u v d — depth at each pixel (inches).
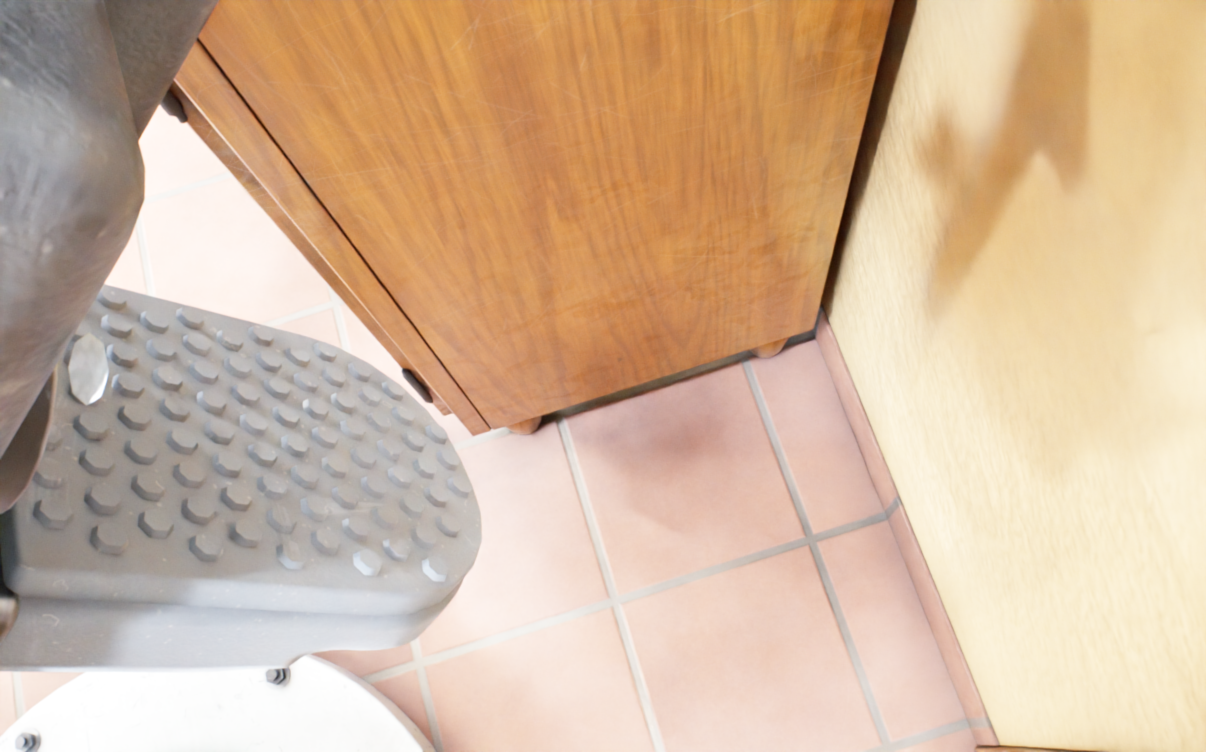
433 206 23.99
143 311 4.38
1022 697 31.30
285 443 4.32
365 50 18.58
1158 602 20.51
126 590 3.43
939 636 38.48
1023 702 31.36
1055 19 17.50
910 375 32.24
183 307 4.52
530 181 24.21
